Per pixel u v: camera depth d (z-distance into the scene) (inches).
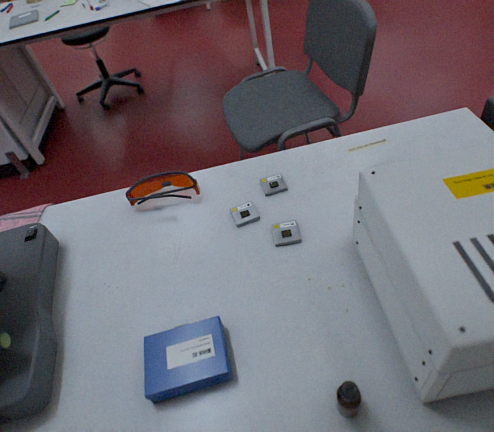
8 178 91.42
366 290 23.44
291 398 19.81
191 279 26.11
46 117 99.49
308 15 61.30
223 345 21.04
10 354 21.49
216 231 28.85
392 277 18.91
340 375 20.22
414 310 16.68
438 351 14.96
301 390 20.01
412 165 20.27
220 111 97.46
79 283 27.44
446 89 88.32
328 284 24.15
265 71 66.99
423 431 17.89
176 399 20.70
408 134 33.25
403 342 19.16
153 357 21.18
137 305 25.34
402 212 18.14
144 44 138.58
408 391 19.17
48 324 23.86
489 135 31.50
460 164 19.76
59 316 25.71
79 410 21.12
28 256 26.74
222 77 110.51
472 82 88.63
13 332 22.49
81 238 30.66
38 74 102.49
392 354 20.55
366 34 47.83
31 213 33.54
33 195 85.05
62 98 117.75
